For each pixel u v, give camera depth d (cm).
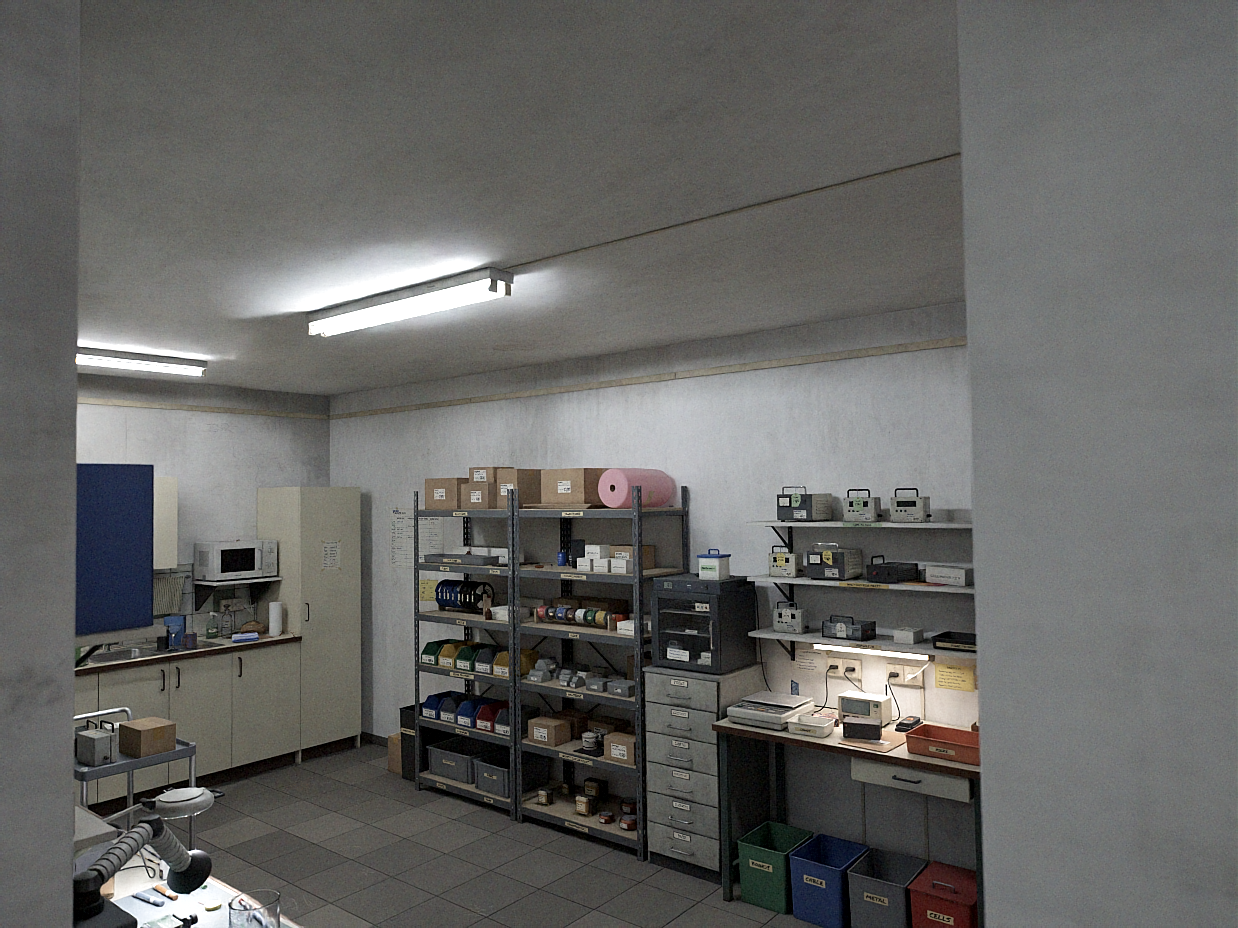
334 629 626.7
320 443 689.8
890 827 402.9
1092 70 88.5
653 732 429.8
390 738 584.1
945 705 388.3
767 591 445.7
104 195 237.6
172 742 357.3
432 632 611.8
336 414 688.5
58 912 116.0
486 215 259.3
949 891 337.6
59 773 116.7
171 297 356.5
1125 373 86.1
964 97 96.4
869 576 388.1
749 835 399.5
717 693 409.2
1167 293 84.0
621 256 306.0
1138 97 85.8
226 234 273.8
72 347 119.8
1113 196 87.0
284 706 594.2
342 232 273.6
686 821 415.7
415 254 299.5
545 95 182.5
